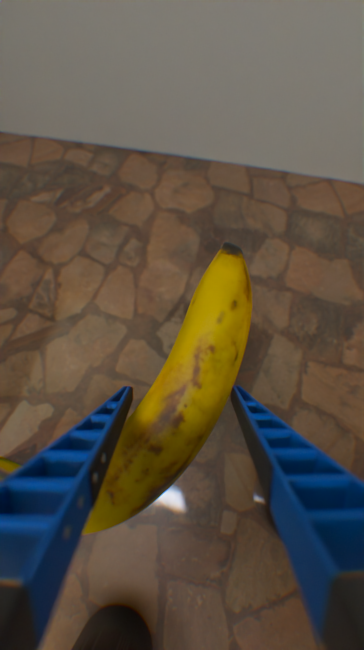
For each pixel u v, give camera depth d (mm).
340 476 76
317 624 53
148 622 295
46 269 483
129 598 304
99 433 98
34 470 82
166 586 308
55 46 460
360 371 402
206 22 390
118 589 307
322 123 474
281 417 378
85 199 549
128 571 314
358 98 429
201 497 342
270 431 100
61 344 427
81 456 85
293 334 426
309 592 57
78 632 293
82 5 403
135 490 120
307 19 363
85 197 551
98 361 415
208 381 120
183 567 314
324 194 543
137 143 592
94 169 584
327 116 462
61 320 443
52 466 86
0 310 452
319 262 479
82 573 314
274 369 405
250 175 568
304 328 430
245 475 351
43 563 53
